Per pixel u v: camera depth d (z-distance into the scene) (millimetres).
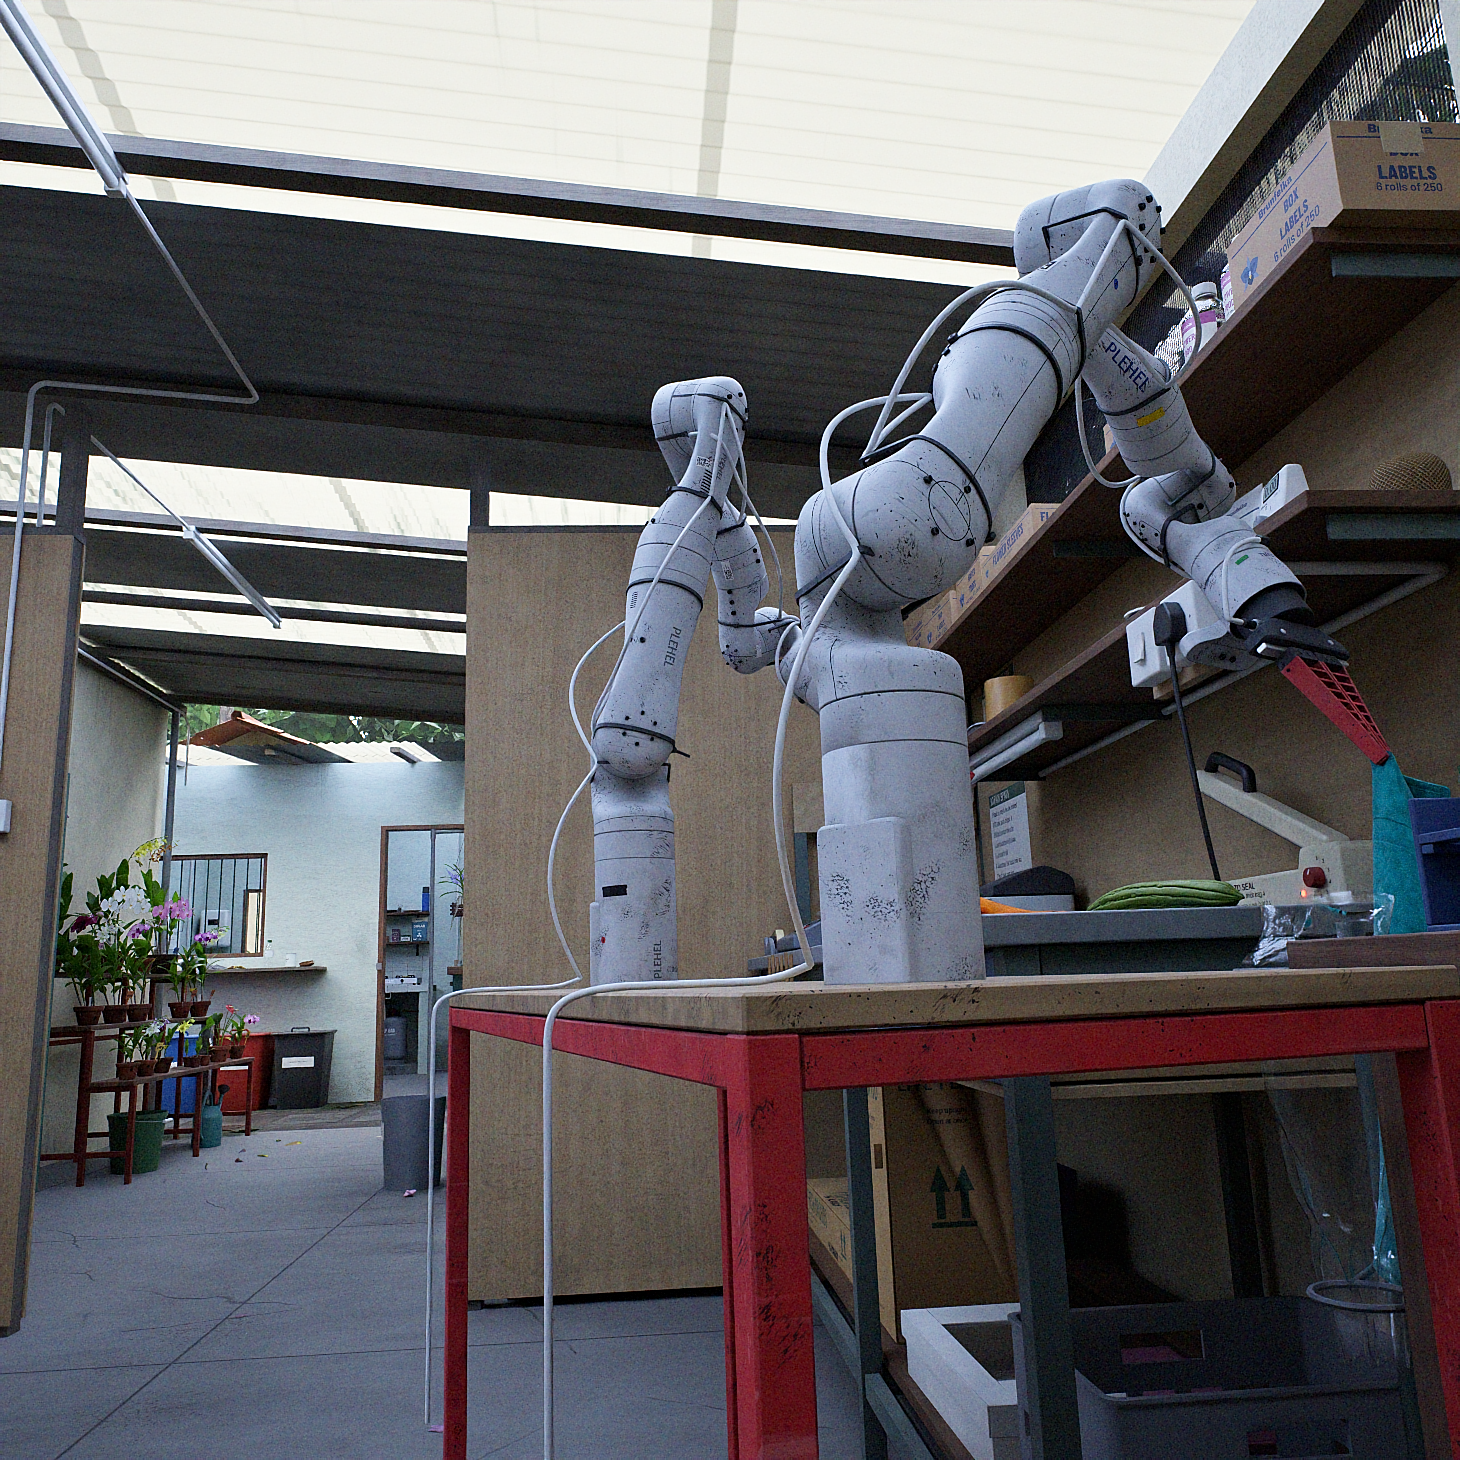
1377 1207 1039
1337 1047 553
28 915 3166
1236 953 1154
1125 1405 1110
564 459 3925
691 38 2155
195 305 2988
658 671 1370
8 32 2088
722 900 3316
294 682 7358
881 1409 1756
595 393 3482
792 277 2850
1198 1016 533
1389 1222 936
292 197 2686
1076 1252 2498
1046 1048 505
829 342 3138
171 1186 5264
